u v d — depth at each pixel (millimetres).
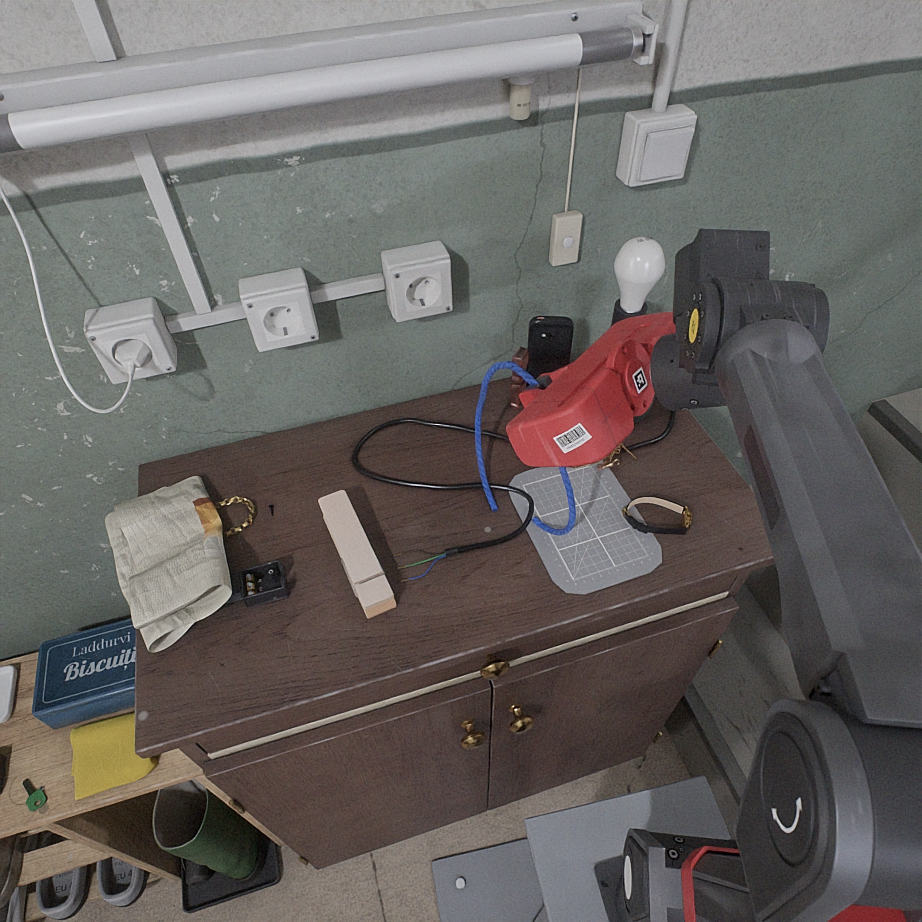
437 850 1269
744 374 334
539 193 725
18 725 936
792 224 873
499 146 671
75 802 865
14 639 1022
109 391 745
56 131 482
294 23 538
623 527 732
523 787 1183
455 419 858
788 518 264
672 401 475
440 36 547
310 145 614
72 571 947
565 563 703
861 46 708
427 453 819
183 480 784
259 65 523
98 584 986
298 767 763
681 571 695
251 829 1227
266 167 617
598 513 746
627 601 674
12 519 840
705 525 733
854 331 1095
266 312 681
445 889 1214
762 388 319
